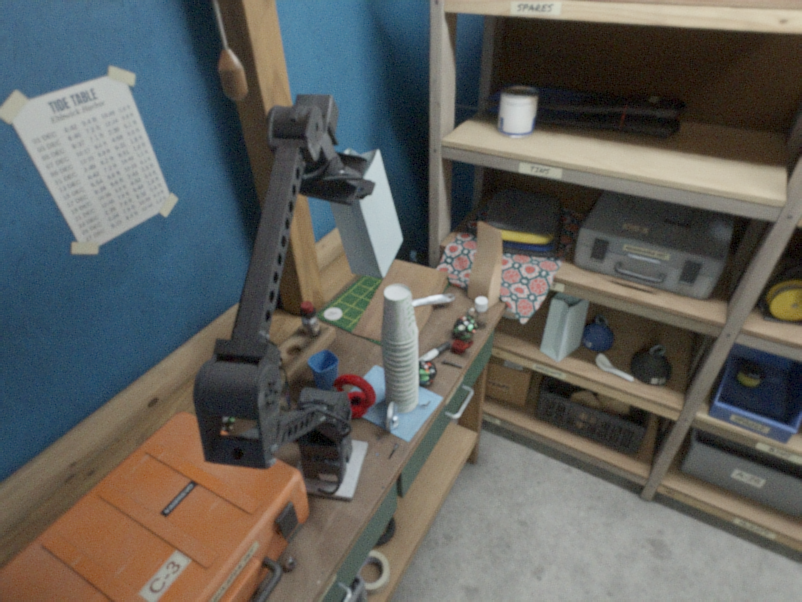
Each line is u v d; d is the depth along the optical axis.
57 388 1.023
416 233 2.296
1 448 0.963
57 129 0.882
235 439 0.641
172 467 0.934
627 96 1.498
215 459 0.637
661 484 1.848
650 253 1.456
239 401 0.591
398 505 1.719
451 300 1.474
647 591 1.692
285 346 1.332
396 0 1.637
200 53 1.080
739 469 1.741
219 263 1.303
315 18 1.345
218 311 1.350
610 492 1.972
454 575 1.746
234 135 1.223
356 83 1.581
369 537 1.136
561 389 2.205
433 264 1.801
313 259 1.416
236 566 0.807
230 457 0.635
